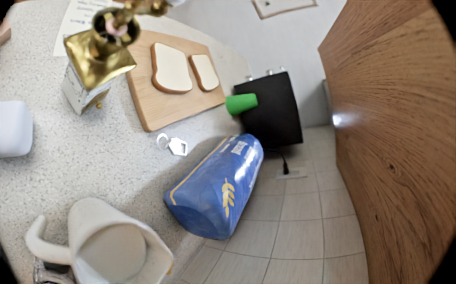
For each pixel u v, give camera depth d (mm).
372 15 55
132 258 93
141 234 112
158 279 82
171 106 271
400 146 79
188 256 251
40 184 68
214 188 211
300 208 318
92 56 76
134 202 190
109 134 174
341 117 303
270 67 919
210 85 390
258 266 204
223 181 229
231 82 619
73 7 75
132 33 90
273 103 533
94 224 59
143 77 216
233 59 707
